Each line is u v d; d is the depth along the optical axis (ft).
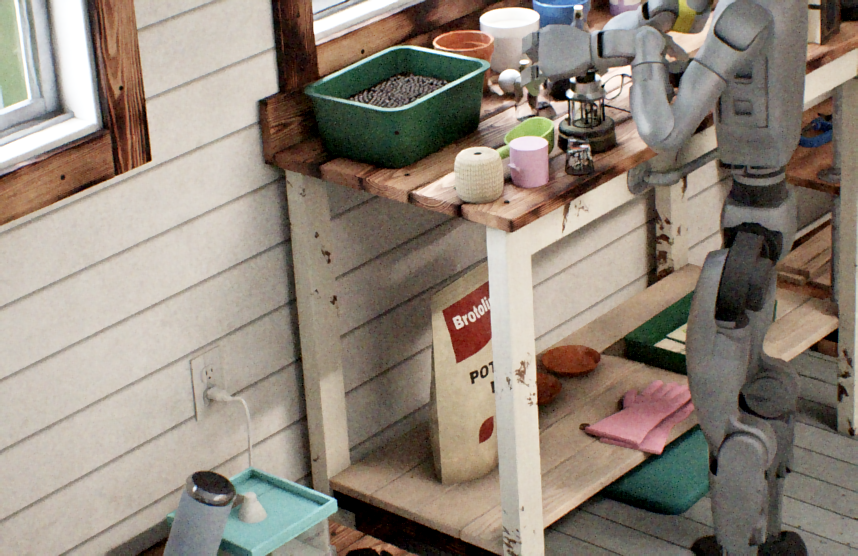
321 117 12.451
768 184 12.343
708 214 16.360
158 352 12.442
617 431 13.603
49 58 11.732
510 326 11.968
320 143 12.738
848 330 14.893
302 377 13.396
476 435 13.172
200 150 12.338
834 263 16.026
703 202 16.273
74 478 12.175
